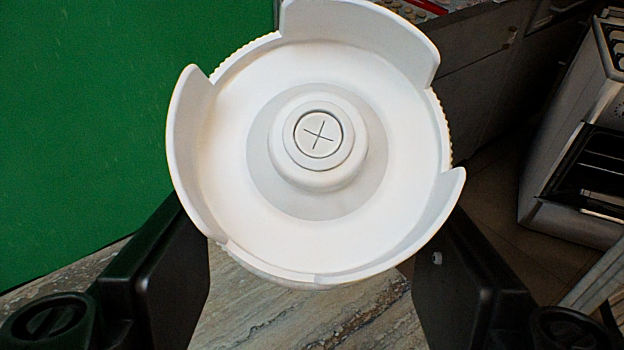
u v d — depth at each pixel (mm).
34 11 391
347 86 93
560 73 2081
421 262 100
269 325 529
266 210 87
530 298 75
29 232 517
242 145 90
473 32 1240
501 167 2032
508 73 1628
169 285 76
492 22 1280
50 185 499
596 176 1633
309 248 85
